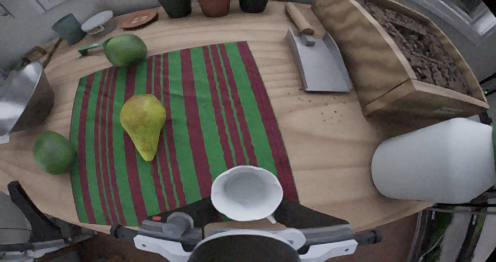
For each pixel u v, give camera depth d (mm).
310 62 254
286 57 266
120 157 219
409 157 139
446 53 199
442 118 223
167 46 278
